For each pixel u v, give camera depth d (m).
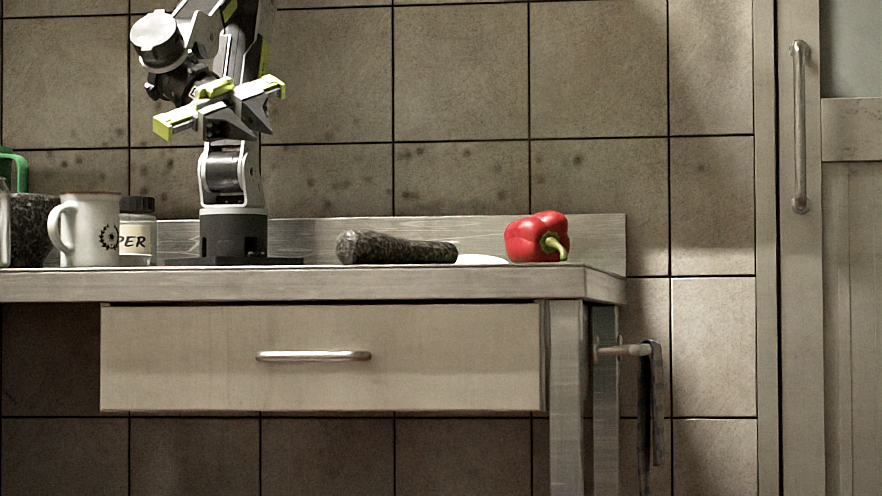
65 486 3.102
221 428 3.066
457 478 3.005
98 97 3.118
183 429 3.076
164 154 3.097
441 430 3.012
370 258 2.521
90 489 3.095
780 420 2.974
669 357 2.962
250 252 2.829
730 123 2.960
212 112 2.591
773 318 2.936
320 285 2.415
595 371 2.910
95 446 3.097
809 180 2.942
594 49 2.997
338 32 3.060
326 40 3.063
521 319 2.388
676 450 2.955
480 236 2.987
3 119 3.141
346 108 3.054
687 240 2.964
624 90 2.987
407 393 2.407
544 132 3.004
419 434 3.017
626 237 2.960
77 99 3.123
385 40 3.048
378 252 2.526
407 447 3.019
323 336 2.426
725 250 2.955
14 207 2.684
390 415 3.025
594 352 2.422
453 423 3.010
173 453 3.077
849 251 2.941
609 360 2.907
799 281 2.939
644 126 2.980
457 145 3.024
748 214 2.951
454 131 3.026
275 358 2.392
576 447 2.388
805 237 2.940
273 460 3.051
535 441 2.989
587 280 2.389
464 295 2.386
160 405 2.455
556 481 2.390
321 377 2.425
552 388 2.395
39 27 3.138
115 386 2.465
